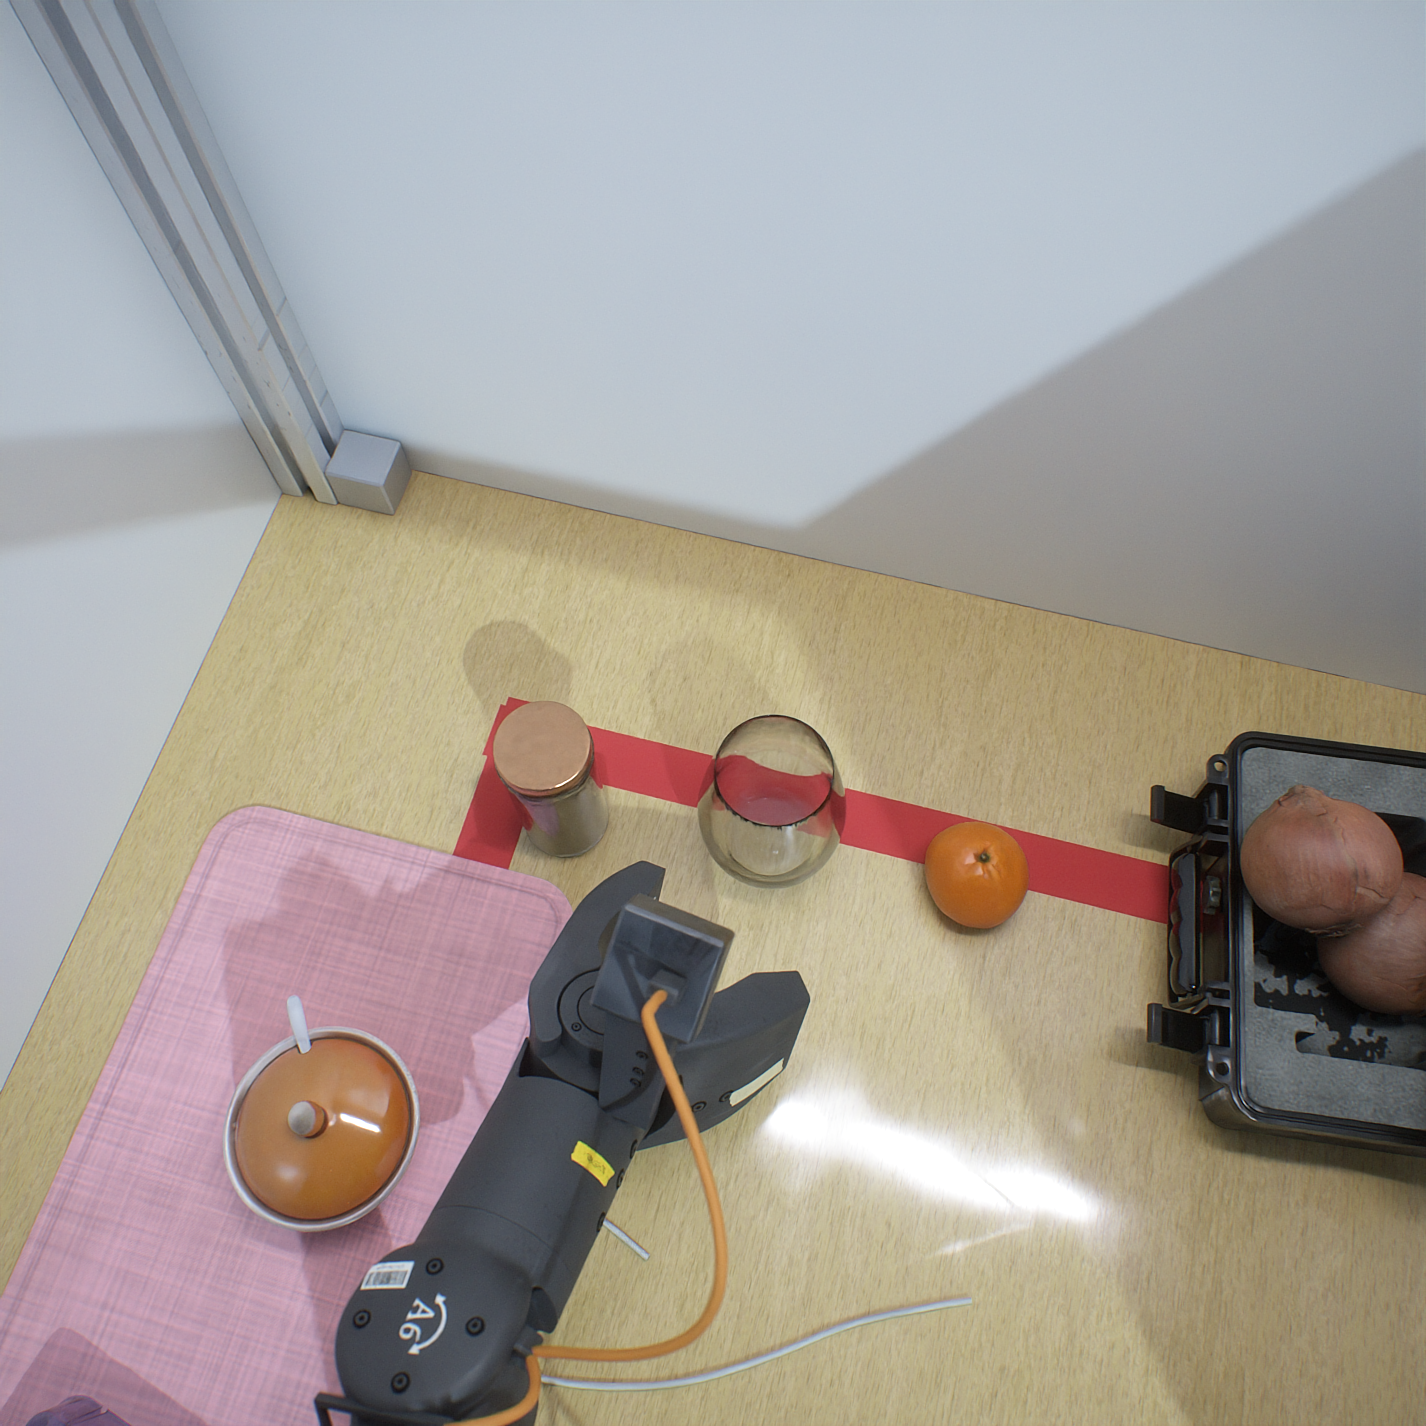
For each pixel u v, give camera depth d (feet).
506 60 1.836
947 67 1.665
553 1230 1.679
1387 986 2.200
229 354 2.459
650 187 1.978
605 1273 2.240
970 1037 2.392
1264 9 1.493
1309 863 2.094
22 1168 2.322
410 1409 1.470
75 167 2.010
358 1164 2.129
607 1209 1.794
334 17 1.848
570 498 2.840
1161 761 2.604
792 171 1.879
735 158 1.885
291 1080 2.179
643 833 2.558
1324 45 1.512
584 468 2.719
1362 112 1.573
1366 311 1.835
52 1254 2.252
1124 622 2.705
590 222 2.077
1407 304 1.806
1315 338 1.902
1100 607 2.678
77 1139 2.328
